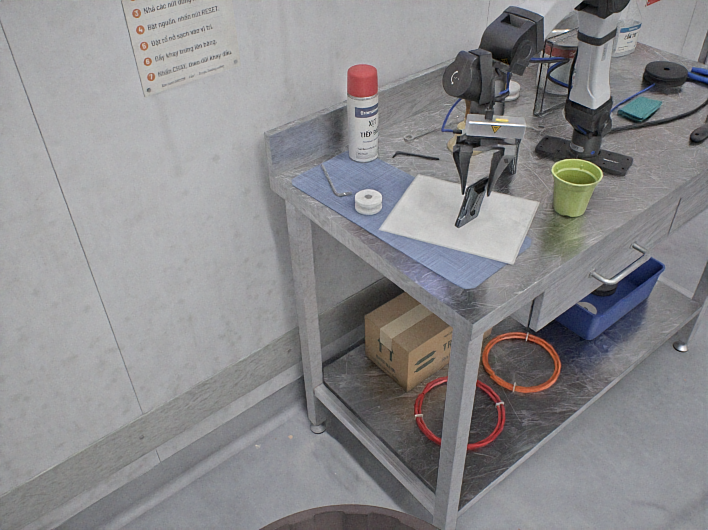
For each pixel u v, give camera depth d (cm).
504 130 104.9
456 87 107.5
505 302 113.9
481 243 125.6
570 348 196.6
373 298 206.7
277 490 188.0
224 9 127.4
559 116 162.6
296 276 163.0
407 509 182.8
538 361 193.0
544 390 185.0
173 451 183.2
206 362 173.9
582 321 195.4
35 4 106.7
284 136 141.0
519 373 189.8
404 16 158.1
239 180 150.9
